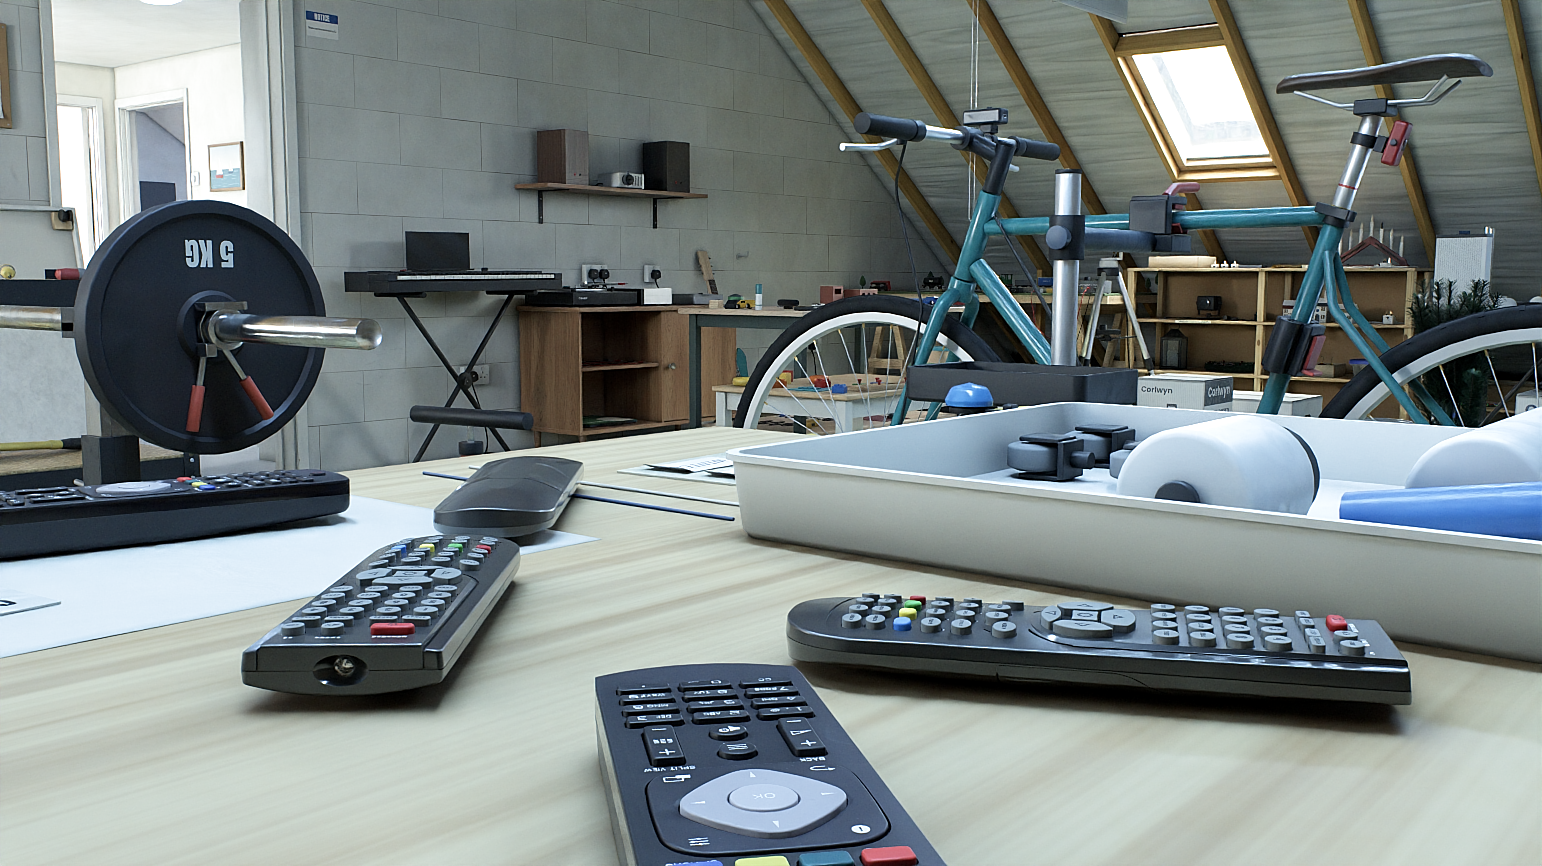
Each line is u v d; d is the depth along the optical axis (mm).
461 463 886
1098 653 383
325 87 5759
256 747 351
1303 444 599
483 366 6475
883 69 7868
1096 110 7485
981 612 423
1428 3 6018
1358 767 339
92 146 9552
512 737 359
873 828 244
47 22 4874
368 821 304
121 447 1374
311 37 5692
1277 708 386
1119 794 321
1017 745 355
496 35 6428
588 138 6637
